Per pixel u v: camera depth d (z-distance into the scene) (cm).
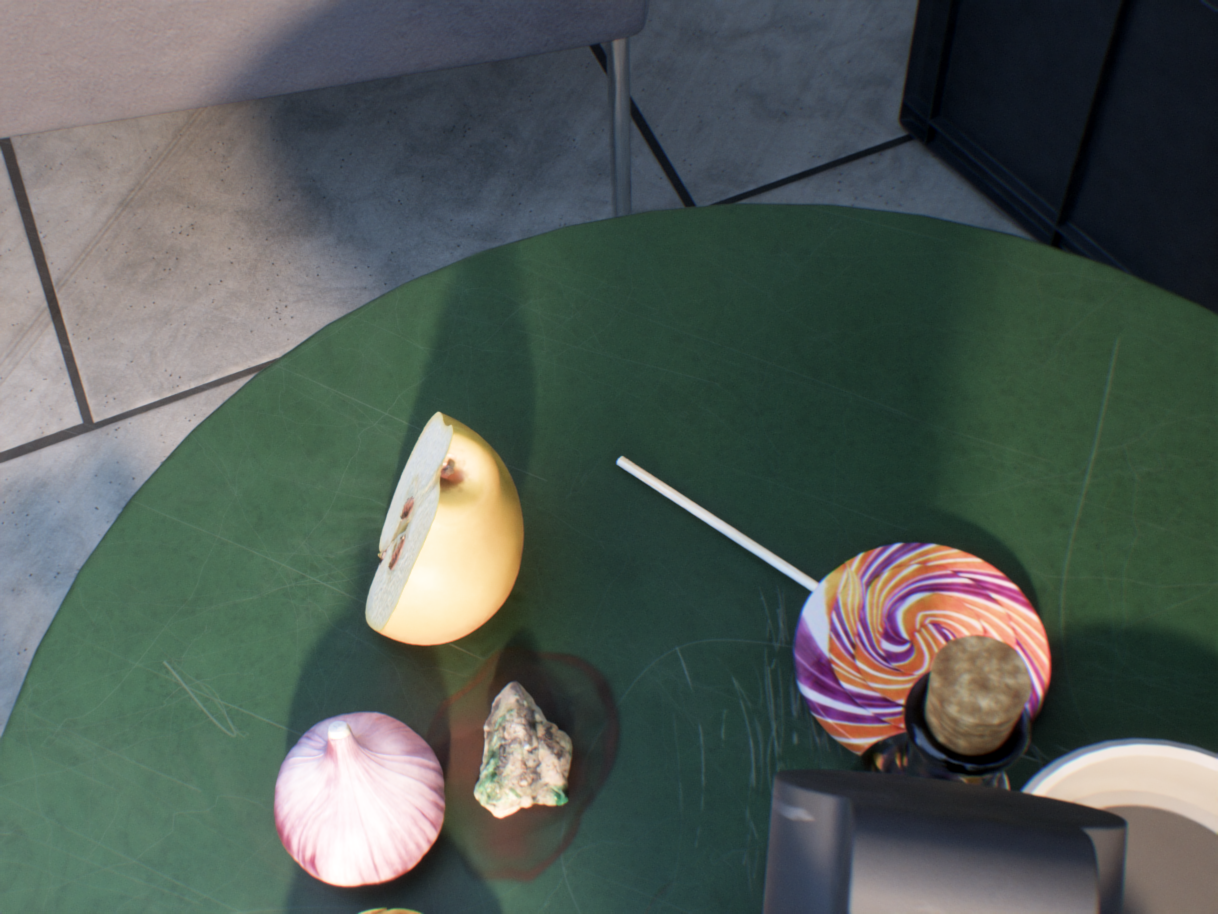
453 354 76.6
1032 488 69.2
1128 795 61.3
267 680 69.2
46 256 177.8
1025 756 63.4
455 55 141.4
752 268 76.9
